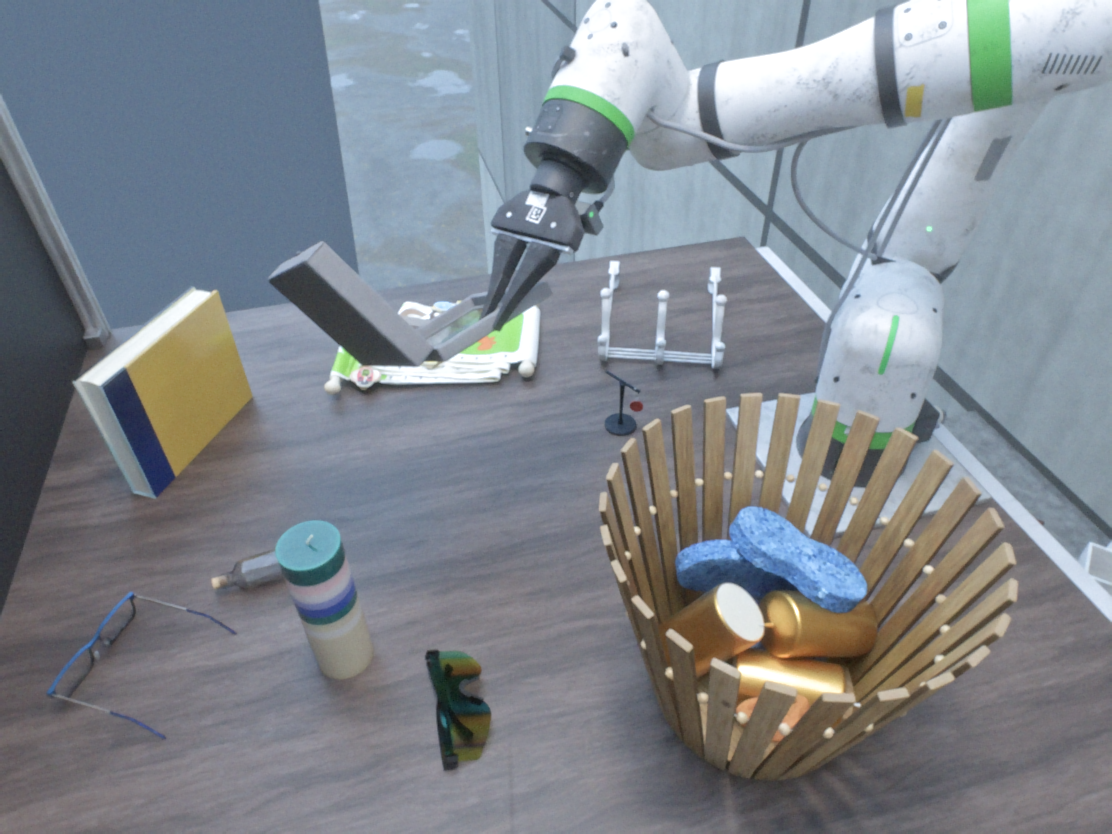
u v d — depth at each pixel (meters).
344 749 0.825
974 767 0.799
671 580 0.887
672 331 1.400
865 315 0.972
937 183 0.999
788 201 3.356
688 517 0.868
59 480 1.140
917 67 0.759
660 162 0.935
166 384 1.082
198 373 1.141
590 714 0.850
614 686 0.875
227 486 1.125
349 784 0.797
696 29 3.913
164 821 0.773
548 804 0.779
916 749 0.814
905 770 0.798
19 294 1.167
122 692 0.880
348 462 1.158
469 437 1.195
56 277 1.312
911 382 0.974
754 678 0.786
